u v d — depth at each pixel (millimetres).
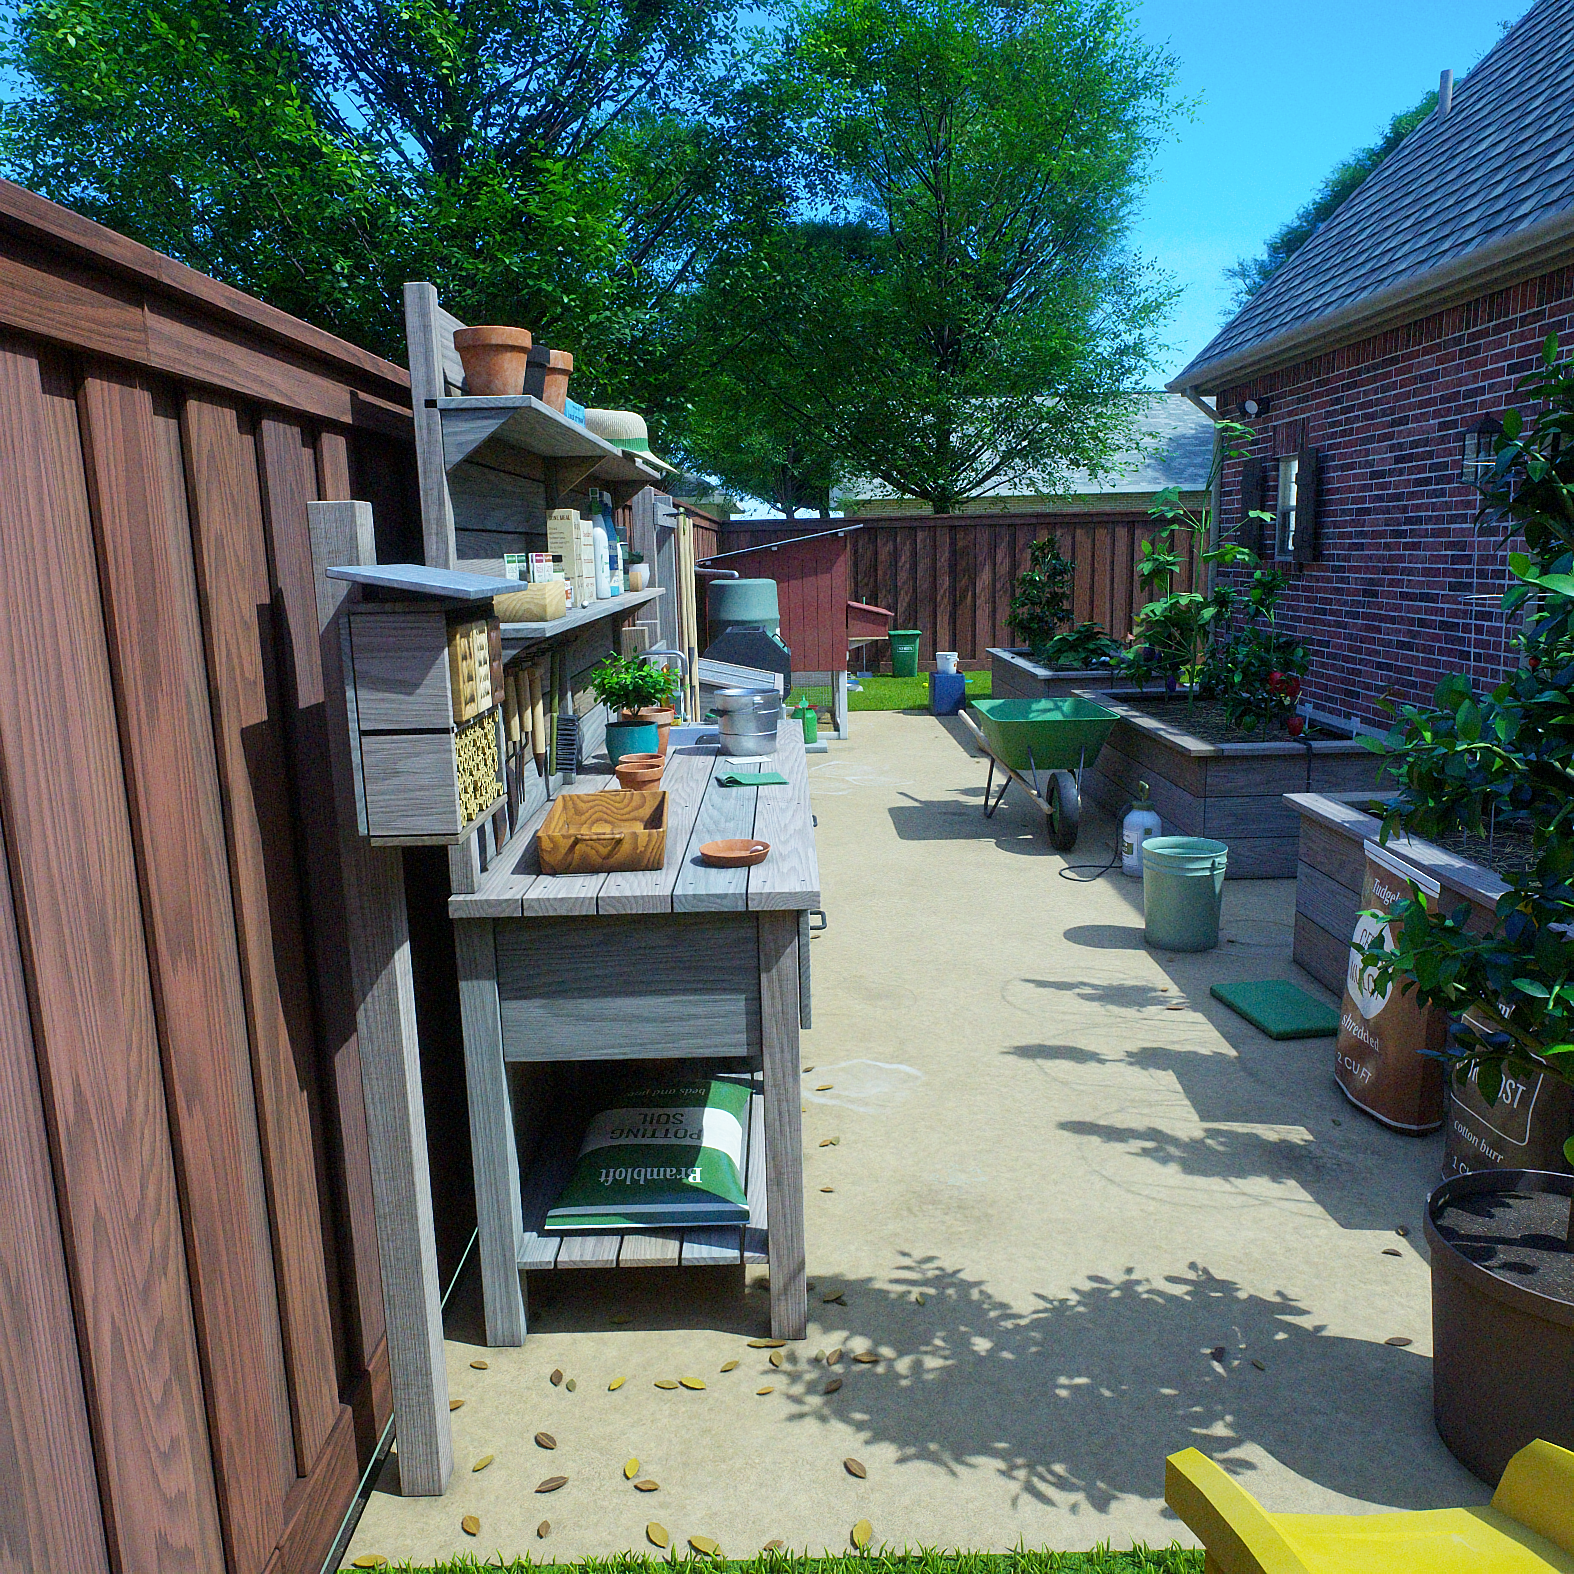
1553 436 6358
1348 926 4017
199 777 1608
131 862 1438
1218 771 5462
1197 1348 2346
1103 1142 3159
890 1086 3519
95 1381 1310
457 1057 2730
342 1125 2032
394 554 2386
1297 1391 2220
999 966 4495
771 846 2531
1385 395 7986
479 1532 1948
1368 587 8285
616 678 3294
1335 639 8802
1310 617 9205
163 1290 1484
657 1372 2317
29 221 1173
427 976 2529
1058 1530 1922
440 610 1641
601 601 3205
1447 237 6967
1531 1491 1650
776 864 2385
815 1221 2823
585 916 2249
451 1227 2624
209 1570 1579
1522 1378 1903
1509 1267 1969
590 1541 1924
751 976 2271
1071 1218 2808
